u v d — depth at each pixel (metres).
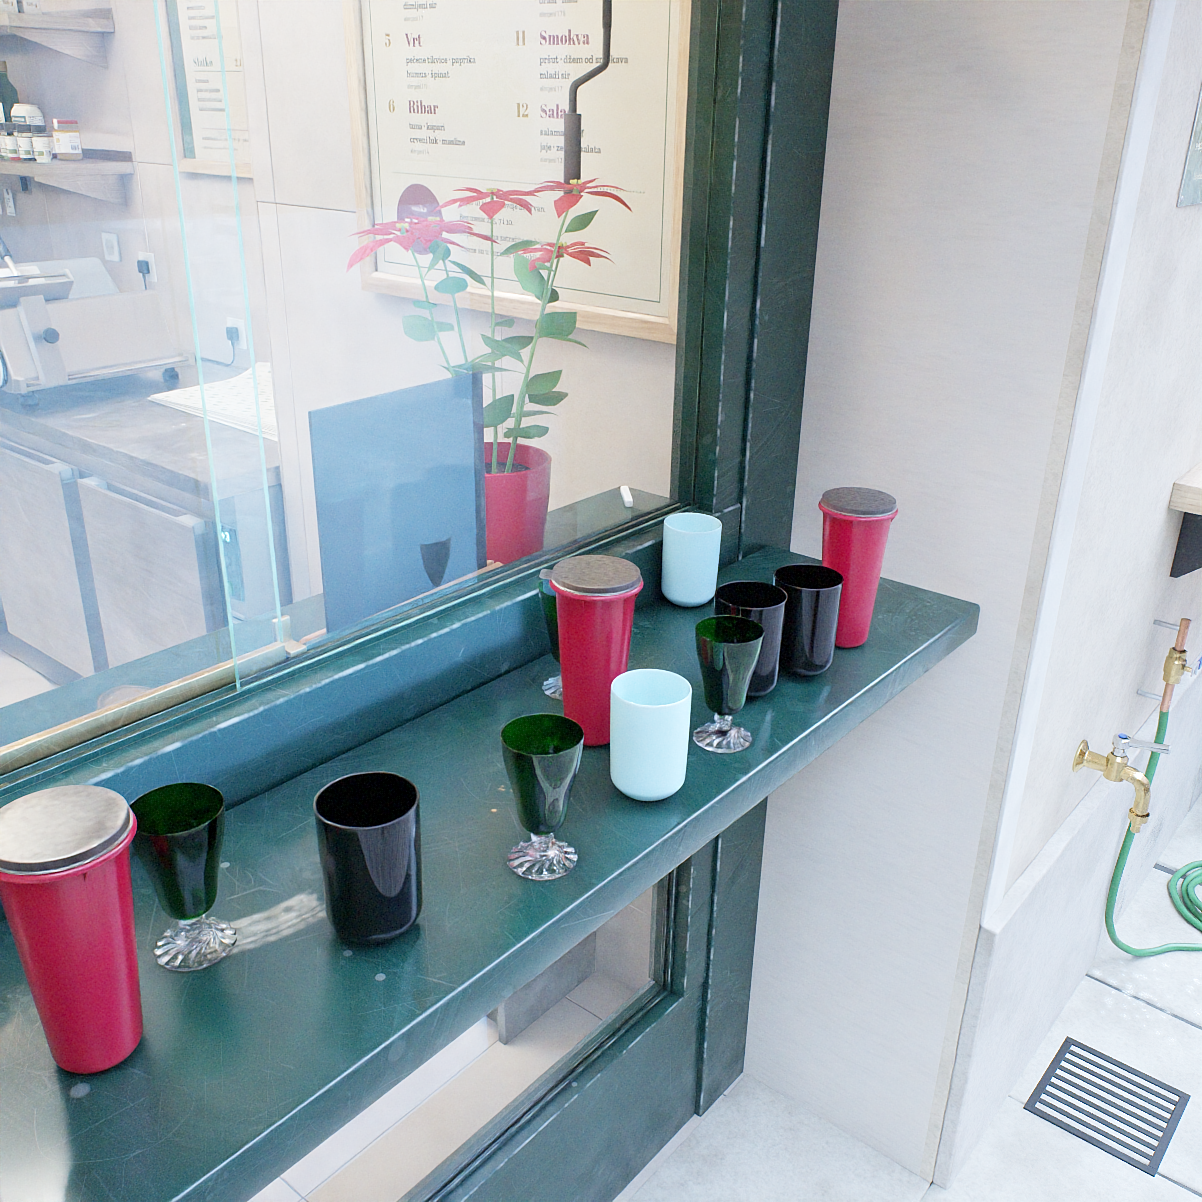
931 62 1.343
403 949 0.836
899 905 1.740
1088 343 1.326
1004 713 1.534
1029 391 1.385
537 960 0.864
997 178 1.335
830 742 1.187
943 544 1.516
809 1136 1.944
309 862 0.928
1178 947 2.393
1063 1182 1.877
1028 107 1.291
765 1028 2.005
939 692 1.586
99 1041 0.708
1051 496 1.406
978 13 1.295
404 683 1.126
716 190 1.351
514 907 0.882
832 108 1.435
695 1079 1.945
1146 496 1.753
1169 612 2.135
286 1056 0.740
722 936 1.847
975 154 1.343
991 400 1.418
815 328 1.541
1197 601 2.330
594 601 1.018
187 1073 0.726
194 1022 0.766
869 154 1.423
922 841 1.678
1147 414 1.627
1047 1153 1.929
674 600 1.401
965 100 1.332
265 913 0.869
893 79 1.377
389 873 0.804
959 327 1.416
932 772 1.632
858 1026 1.865
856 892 1.785
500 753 1.089
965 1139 1.853
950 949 1.704
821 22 1.371
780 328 1.485
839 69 1.415
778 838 1.854
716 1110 1.990
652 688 1.034
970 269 1.386
